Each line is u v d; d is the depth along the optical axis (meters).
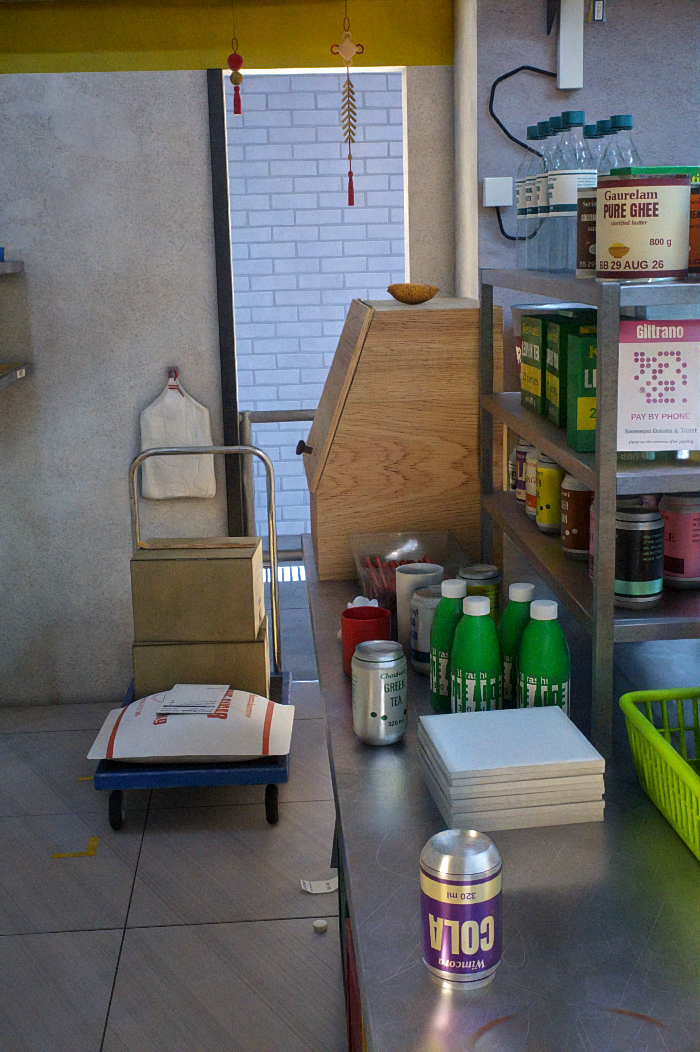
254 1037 2.423
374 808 1.389
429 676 1.799
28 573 4.098
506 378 2.955
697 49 2.830
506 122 2.837
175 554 3.528
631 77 2.834
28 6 3.748
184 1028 2.456
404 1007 1.030
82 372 3.977
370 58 3.839
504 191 2.832
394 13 3.817
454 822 1.321
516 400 2.099
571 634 1.969
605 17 2.779
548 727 1.420
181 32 3.790
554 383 1.820
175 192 3.883
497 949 1.053
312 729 3.933
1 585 4.101
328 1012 2.495
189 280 3.940
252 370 6.314
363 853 1.289
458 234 3.889
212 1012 2.505
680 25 2.817
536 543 1.863
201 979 2.618
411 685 1.765
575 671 1.803
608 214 1.477
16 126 3.815
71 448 4.024
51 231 3.884
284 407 6.359
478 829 1.326
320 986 2.583
